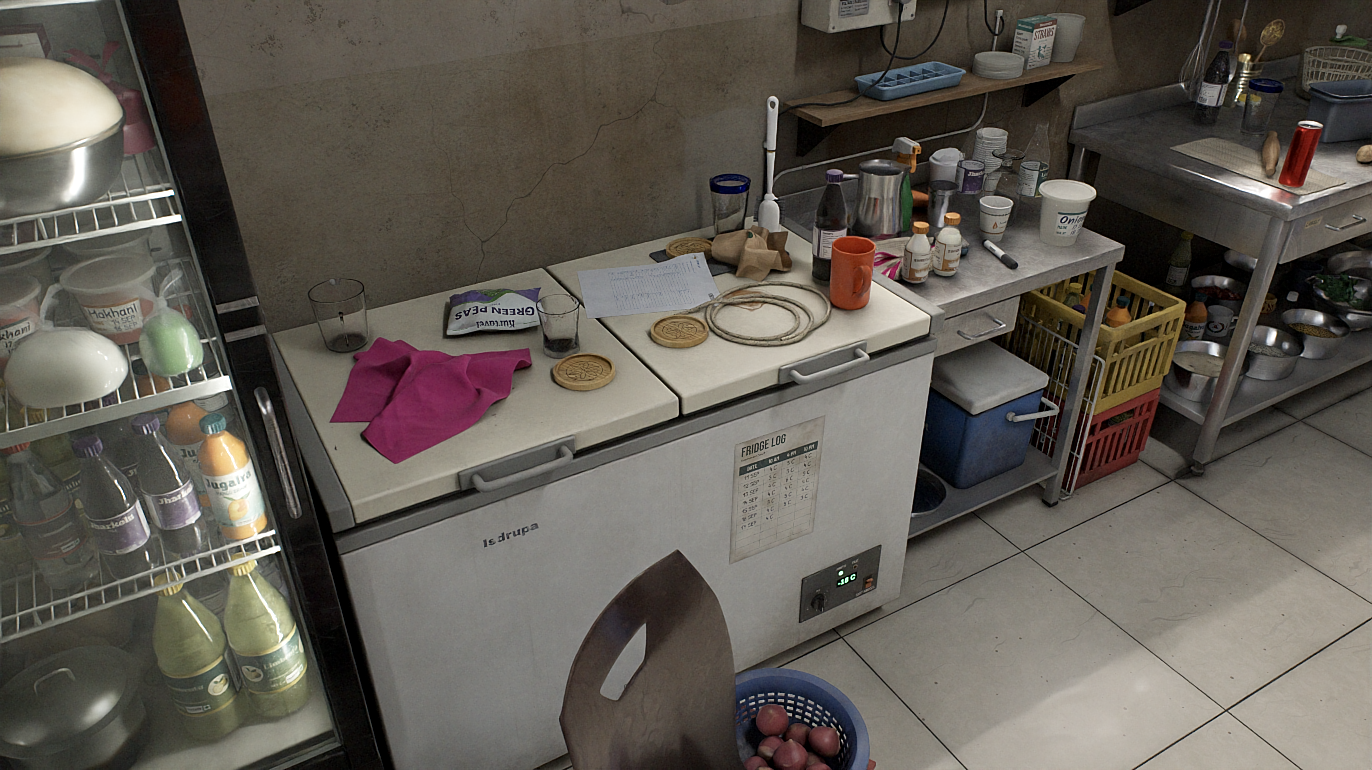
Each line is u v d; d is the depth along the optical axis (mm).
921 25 2505
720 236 2159
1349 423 3155
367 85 1899
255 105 1817
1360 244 4097
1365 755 2130
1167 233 3479
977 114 2748
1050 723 2202
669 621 1388
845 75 2458
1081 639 2406
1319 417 3184
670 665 1399
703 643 1453
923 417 2133
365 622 1630
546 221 2227
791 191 2542
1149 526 2750
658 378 1812
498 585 1740
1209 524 2755
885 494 2193
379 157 1973
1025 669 2330
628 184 2289
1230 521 2765
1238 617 2464
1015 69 2557
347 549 1543
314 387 1775
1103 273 2435
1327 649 2376
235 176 1856
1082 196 2331
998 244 2406
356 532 1542
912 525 2562
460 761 1900
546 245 2255
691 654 1434
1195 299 3027
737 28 2244
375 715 1819
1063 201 3074
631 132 2231
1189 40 3056
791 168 2508
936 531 2738
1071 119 2952
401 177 2014
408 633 1687
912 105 2386
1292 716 2215
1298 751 2139
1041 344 2811
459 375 1727
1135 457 2973
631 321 1970
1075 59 2672
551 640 1872
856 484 2124
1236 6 3093
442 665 1761
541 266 2274
